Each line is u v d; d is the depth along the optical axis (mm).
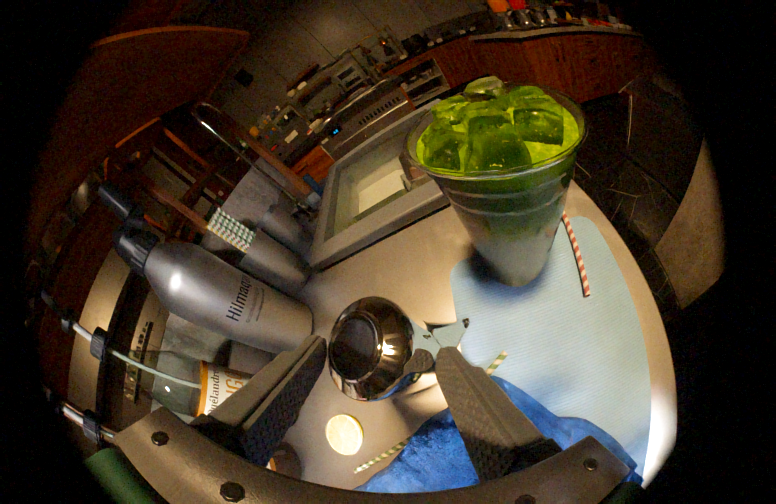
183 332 211
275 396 57
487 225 90
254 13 1249
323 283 329
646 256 371
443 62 2014
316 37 1977
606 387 59
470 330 163
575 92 768
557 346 107
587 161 794
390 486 99
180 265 152
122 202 104
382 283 256
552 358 106
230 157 3039
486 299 168
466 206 86
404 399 165
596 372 73
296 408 72
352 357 114
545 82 822
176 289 146
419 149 99
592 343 86
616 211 578
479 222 93
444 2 1373
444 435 93
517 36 587
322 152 1534
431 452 90
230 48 213
